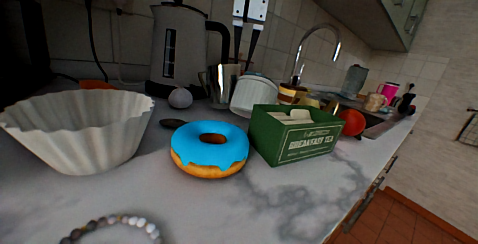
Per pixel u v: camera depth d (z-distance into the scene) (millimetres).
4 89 179
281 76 873
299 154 201
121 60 444
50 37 334
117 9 353
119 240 88
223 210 122
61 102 147
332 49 1061
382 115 715
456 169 1060
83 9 351
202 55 382
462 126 1027
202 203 125
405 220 1173
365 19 844
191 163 137
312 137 199
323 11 854
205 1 507
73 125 157
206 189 139
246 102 252
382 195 1439
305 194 154
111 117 186
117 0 342
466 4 933
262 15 294
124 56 444
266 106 234
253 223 116
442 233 1074
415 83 1233
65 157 103
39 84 268
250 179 161
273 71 822
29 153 130
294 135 178
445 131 1113
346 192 166
